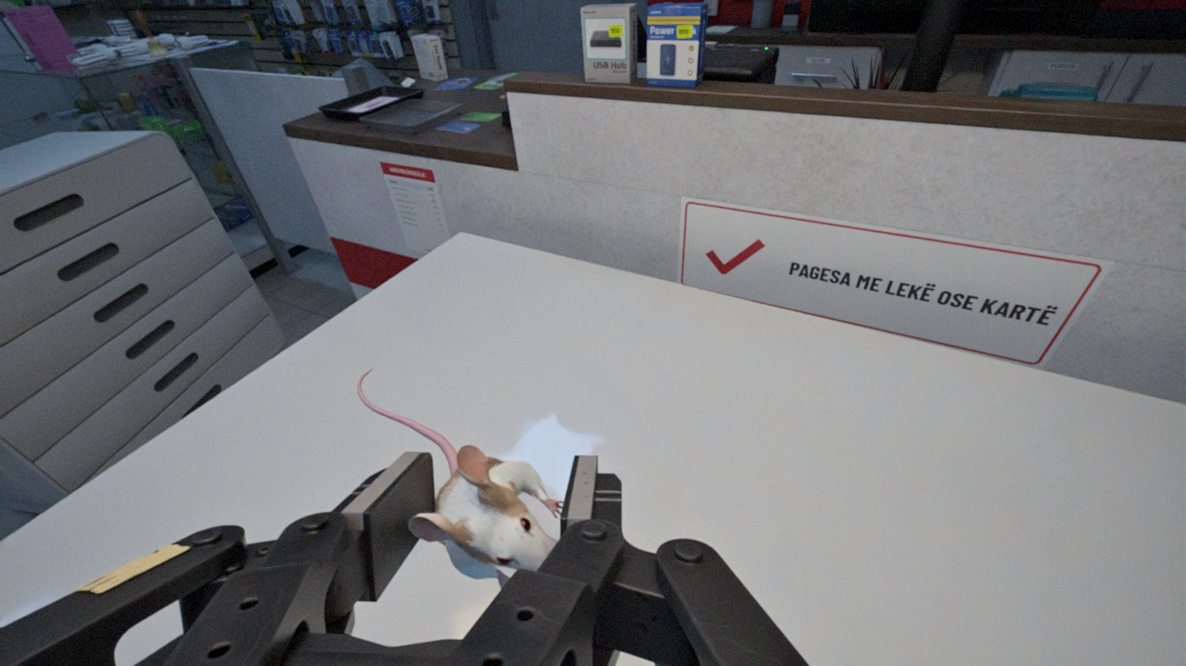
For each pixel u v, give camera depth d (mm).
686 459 545
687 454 550
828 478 516
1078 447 527
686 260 877
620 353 687
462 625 427
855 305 779
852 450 541
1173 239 560
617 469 541
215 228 1699
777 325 713
